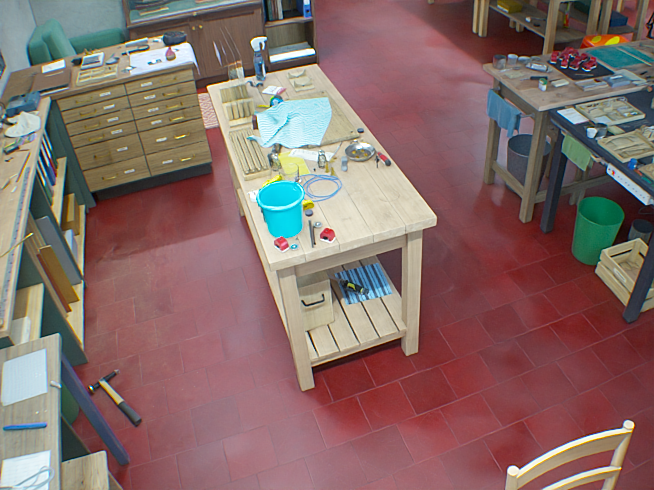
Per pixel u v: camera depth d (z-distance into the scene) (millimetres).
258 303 2830
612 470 1336
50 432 1418
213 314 2774
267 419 2316
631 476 2066
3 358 1610
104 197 3538
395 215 2036
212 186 3627
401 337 2556
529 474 1232
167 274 2998
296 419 2316
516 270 2982
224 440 2237
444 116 4284
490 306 2790
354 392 2419
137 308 2806
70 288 2678
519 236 3194
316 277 2305
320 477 2115
